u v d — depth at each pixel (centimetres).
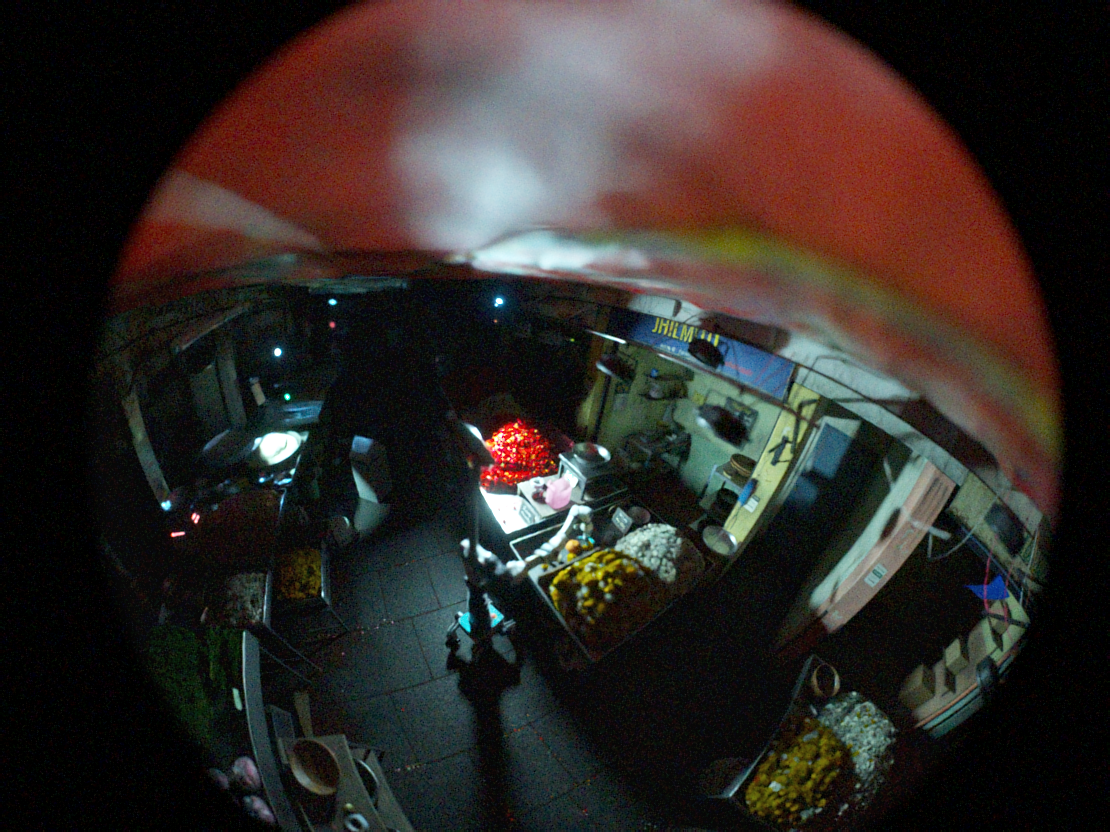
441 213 28.7
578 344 703.8
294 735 57.3
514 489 249.6
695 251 29.6
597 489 255.4
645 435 413.1
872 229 7.2
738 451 378.0
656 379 362.5
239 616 70.4
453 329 1154.9
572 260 69.5
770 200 12.4
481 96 6.9
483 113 8.3
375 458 285.3
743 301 52.6
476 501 126.1
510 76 5.6
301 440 251.7
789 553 317.0
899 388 80.6
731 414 121.7
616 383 354.0
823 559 250.0
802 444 182.0
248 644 59.8
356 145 7.6
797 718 79.1
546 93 7.3
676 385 437.1
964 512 52.9
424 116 7.3
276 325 382.8
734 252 25.4
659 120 8.5
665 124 8.8
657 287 104.5
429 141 9.7
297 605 121.3
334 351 600.6
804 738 60.9
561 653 197.9
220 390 176.9
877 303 14.1
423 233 45.2
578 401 667.8
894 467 155.9
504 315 332.3
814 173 6.7
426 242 52.4
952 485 64.2
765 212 14.9
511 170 15.1
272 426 250.8
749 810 37.4
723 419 120.3
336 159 8.1
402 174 12.8
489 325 755.8
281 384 344.7
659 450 392.9
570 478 245.0
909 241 5.2
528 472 252.8
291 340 282.8
